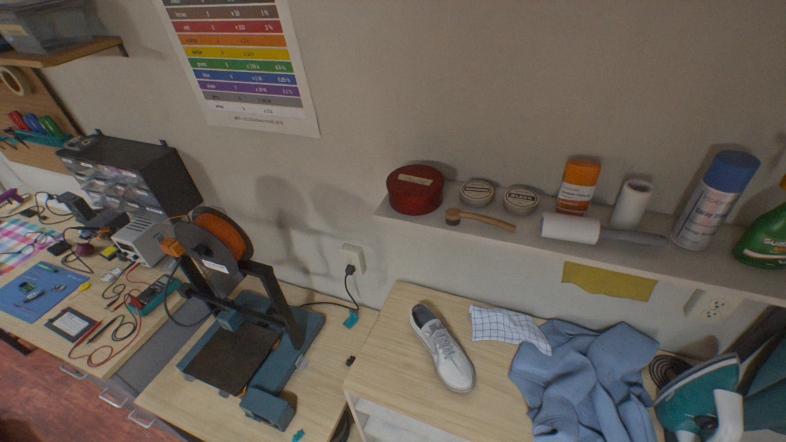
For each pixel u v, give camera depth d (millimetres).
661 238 672
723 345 937
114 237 1437
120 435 1766
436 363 985
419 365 1030
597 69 656
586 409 896
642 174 743
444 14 695
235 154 1202
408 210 822
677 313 929
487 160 859
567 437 770
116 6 994
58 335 1292
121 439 1752
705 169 693
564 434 768
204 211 968
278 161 1143
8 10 878
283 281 1644
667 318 951
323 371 1280
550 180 829
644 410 827
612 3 590
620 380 930
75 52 968
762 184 672
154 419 1540
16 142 1720
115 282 1468
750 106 606
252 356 1239
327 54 843
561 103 716
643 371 968
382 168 998
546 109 734
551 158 795
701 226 653
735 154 600
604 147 738
